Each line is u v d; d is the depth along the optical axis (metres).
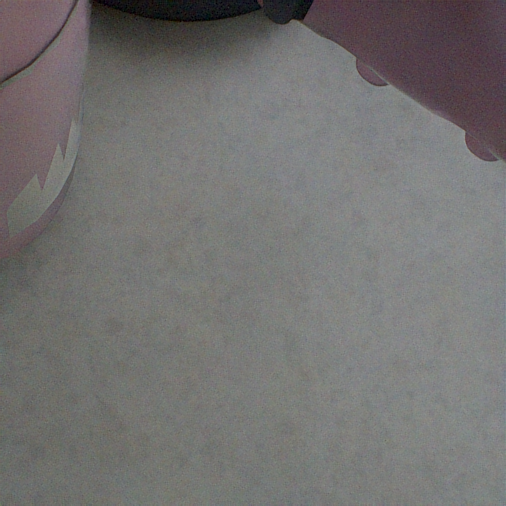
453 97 0.091
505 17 0.084
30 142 0.132
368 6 0.091
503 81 0.086
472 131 0.093
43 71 0.118
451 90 0.090
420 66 0.091
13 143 0.128
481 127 0.091
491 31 0.085
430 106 0.095
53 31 0.115
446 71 0.089
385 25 0.091
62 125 0.141
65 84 0.129
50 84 0.122
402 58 0.092
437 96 0.092
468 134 0.101
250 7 0.194
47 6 0.112
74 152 0.164
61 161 0.154
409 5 0.088
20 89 0.117
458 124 0.093
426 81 0.092
